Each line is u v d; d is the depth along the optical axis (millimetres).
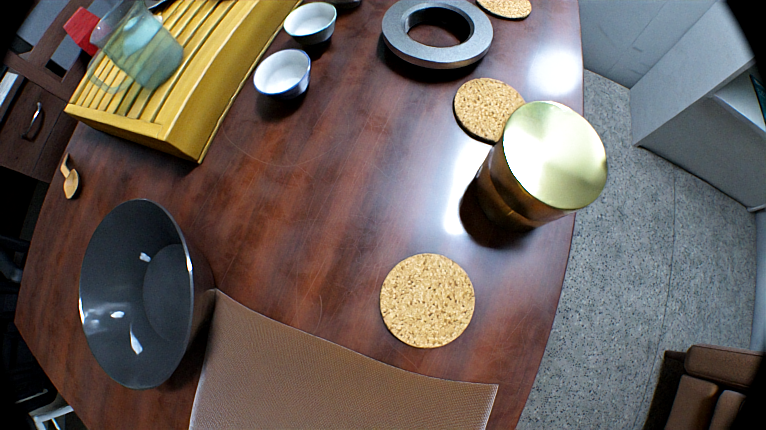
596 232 899
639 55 837
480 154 252
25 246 609
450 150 255
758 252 742
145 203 197
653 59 810
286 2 302
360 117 272
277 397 215
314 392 214
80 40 317
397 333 217
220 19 268
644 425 687
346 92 281
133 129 229
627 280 842
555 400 776
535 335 210
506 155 162
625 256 864
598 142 158
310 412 210
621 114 1000
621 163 948
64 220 292
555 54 274
